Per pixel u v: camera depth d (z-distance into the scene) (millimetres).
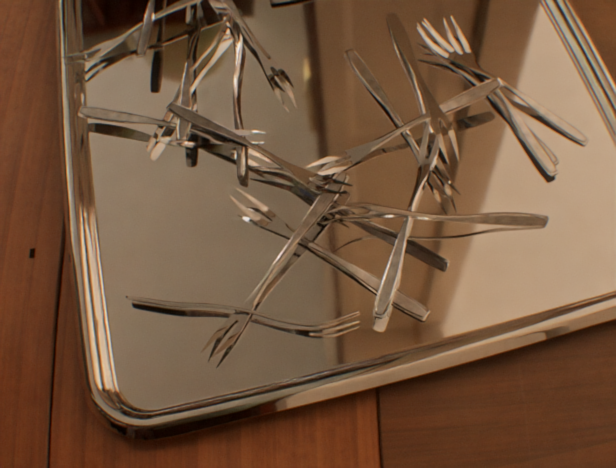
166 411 413
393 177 479
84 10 569
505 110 489
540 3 533
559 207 460
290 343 438
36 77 544
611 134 479
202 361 437
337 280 452
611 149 475
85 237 465
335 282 451
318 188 461
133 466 414
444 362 412
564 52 512
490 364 422
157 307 454
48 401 435
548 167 466
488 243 454
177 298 456
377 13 539
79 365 432
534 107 486
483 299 439
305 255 461
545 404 409
